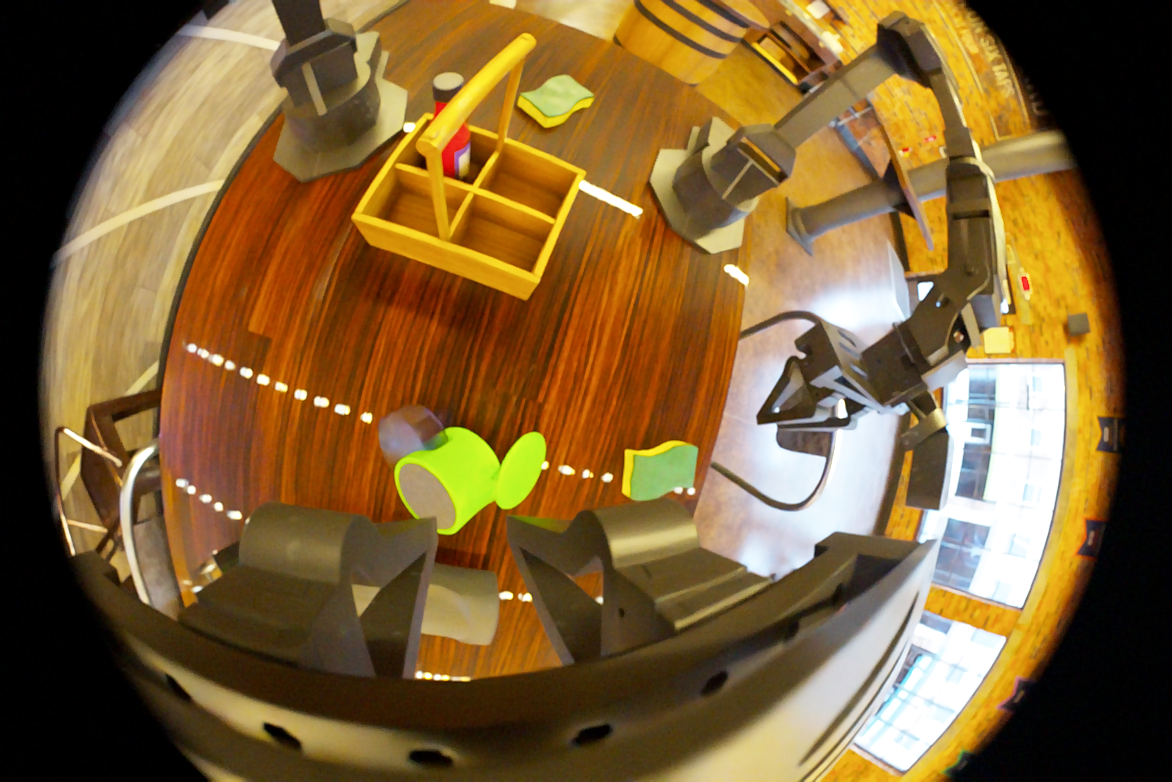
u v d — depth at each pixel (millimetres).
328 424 279
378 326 299
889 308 2895
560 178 319
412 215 298
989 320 77
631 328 405
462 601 261
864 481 2593
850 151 2775
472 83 128
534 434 320
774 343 1810
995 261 58
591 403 388
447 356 327
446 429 300
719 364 461
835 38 1313
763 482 1811
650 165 415
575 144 372
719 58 973
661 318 422
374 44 202
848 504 2441
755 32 1714
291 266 253
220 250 203
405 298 308
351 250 281
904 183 858
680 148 438
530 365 360
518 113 340
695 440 448
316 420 273
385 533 56
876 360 152
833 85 167
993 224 54
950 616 1320
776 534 1920
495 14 304
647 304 413
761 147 289
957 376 106
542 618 71
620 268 398
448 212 312
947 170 80
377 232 249
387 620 52
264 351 245
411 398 314
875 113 2024
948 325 93
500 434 350
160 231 341
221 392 219
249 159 198
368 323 294
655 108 421
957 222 81
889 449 2960
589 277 383
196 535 182
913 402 127
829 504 2239
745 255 486
